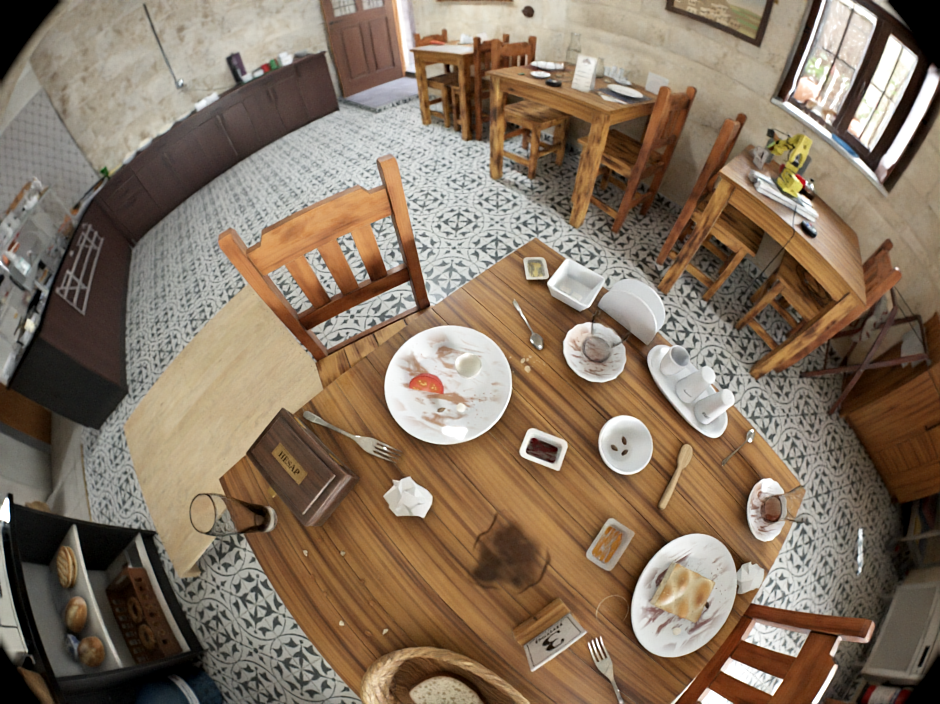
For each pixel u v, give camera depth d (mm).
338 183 2071
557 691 293
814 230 702
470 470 450
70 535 489
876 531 755
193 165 2140
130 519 995
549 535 404
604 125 1138
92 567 648
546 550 394
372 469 452
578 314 563
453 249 1675
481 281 602
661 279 1566
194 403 1181
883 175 497
